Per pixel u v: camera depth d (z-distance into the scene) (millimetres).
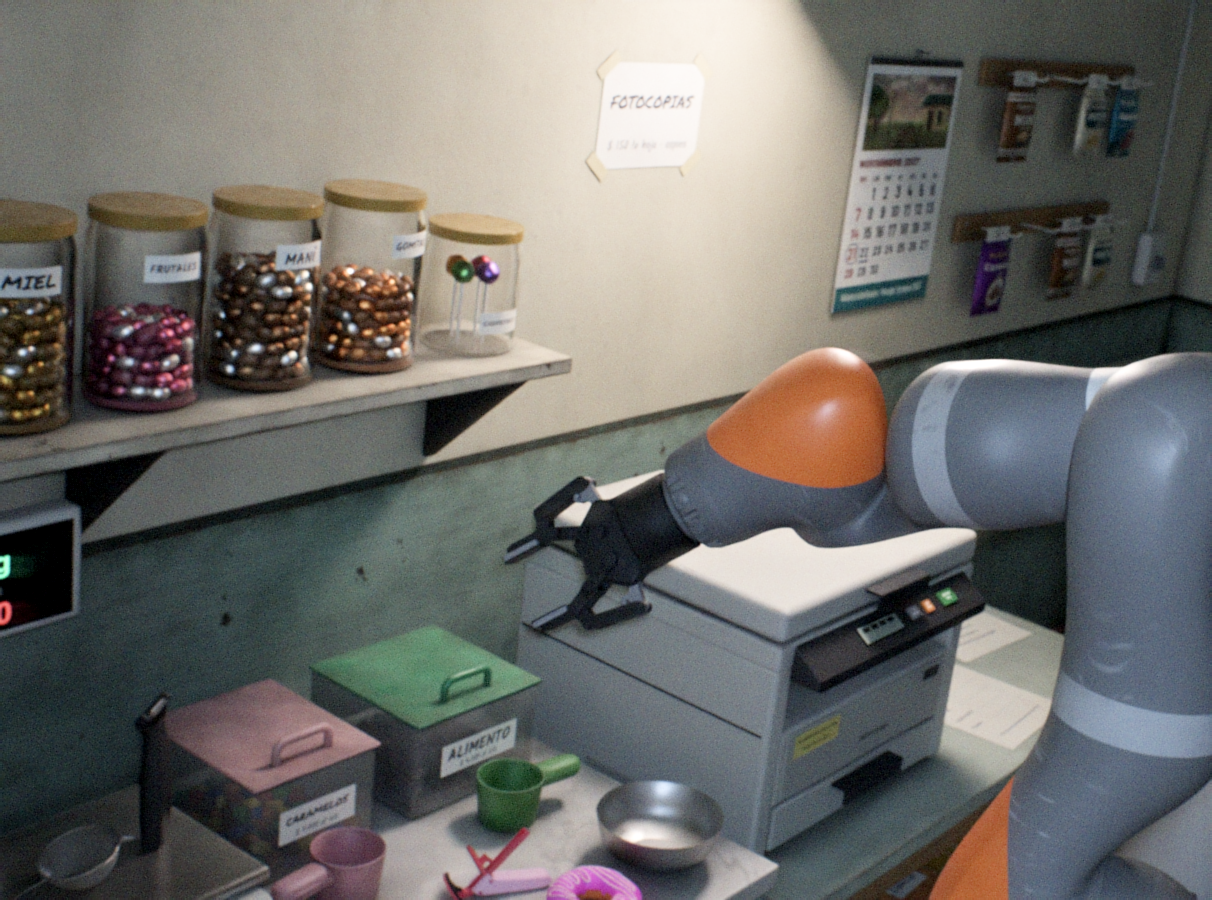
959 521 1312
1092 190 3602
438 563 2210
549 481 2358
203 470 1845
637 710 2175
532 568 2241
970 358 3336
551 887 1794
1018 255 3391
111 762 1836
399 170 1971
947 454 1275
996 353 3426
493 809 1918
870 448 1420
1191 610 1153
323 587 2046
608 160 2278
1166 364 1159
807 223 2727
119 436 1523
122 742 1843
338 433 2002
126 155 1655
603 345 2378
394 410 2070
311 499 1992
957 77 2987
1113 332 3906
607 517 1479
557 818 1982
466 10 1989
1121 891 1240
